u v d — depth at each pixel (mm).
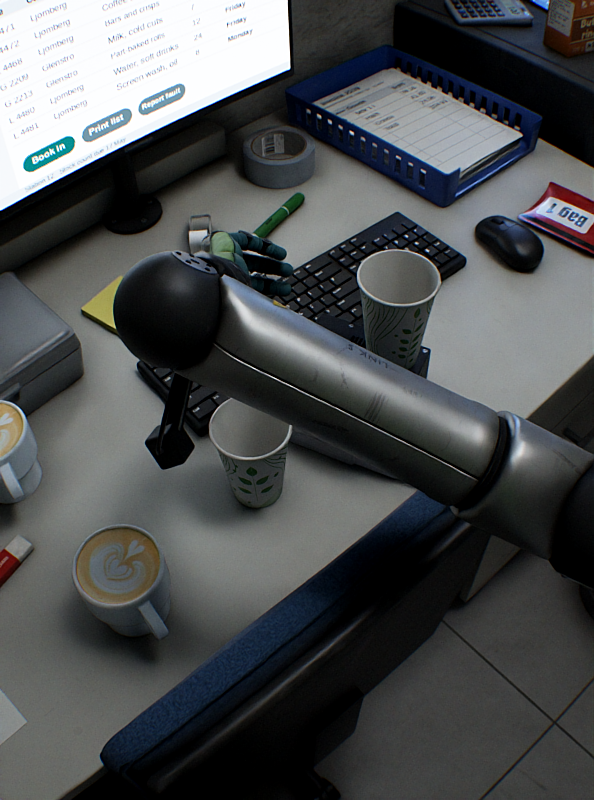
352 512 826
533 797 1272
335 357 484
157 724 543
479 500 502
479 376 930
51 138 903
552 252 1063
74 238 1129
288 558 796
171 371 936
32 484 850
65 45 834
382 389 487
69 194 1116
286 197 1160
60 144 918
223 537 815
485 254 1064
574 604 1506
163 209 1158
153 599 694
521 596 1527
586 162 1235
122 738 536
